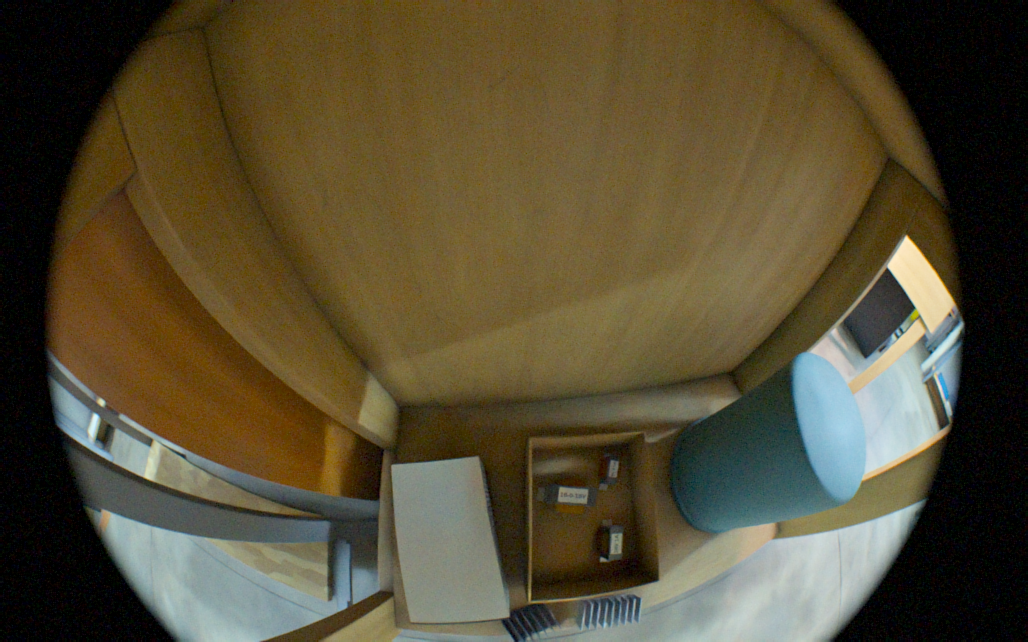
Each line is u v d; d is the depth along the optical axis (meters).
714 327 0.356
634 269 0.254
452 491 0.309
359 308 0.273
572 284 0.267
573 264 0.246
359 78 0.107
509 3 0.081
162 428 0.084
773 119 0.110
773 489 0.175
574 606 0.262
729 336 0.387
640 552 0.296
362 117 0.129
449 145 0.155
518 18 0.090
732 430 0.283
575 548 0.330
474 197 0.188
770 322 0.366
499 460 0.443
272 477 0.206
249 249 0.152
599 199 0.193
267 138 0.119
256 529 0.165
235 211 0.130
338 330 0.301
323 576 0.275
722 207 0.190
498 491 0.406
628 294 0.283
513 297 0.277
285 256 0.201
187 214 0.084
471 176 0.174
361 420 0.336
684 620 0.277
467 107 0.135
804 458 0.142
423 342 0.331
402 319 0.293
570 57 0.109
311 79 0.098
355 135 0.138
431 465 0.331
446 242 0.218
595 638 0.297
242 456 0.171
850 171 0.108
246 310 0.151
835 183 0.131
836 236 0.191
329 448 0.342
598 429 0.474
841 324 0.855
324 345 0.268
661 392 0.516
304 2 0.052
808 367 0.207
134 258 0.066
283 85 0.093
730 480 0.249
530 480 0.344
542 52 0.108
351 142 0.141
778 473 0.172
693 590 0.331
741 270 0.256
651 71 0.110
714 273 0.260
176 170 0.065
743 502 0.218
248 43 0.056
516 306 0.289
